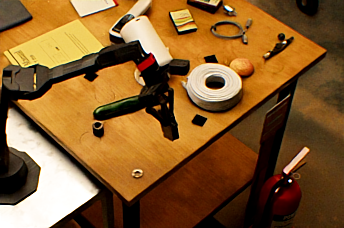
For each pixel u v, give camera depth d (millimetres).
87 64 1739
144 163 2023
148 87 1749
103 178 1996
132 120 2127
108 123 2124
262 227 2527
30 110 2170
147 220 2602
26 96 1773
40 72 1785
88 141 2083
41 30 2398
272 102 3216
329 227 2790
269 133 2302
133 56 1704
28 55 2315
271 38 2323
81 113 2154
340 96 3220
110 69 2266
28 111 2170
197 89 2120
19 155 2074
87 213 2633
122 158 2038
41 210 2048
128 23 2157
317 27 3514
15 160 2063
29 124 2257
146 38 2138
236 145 2804
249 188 2924
